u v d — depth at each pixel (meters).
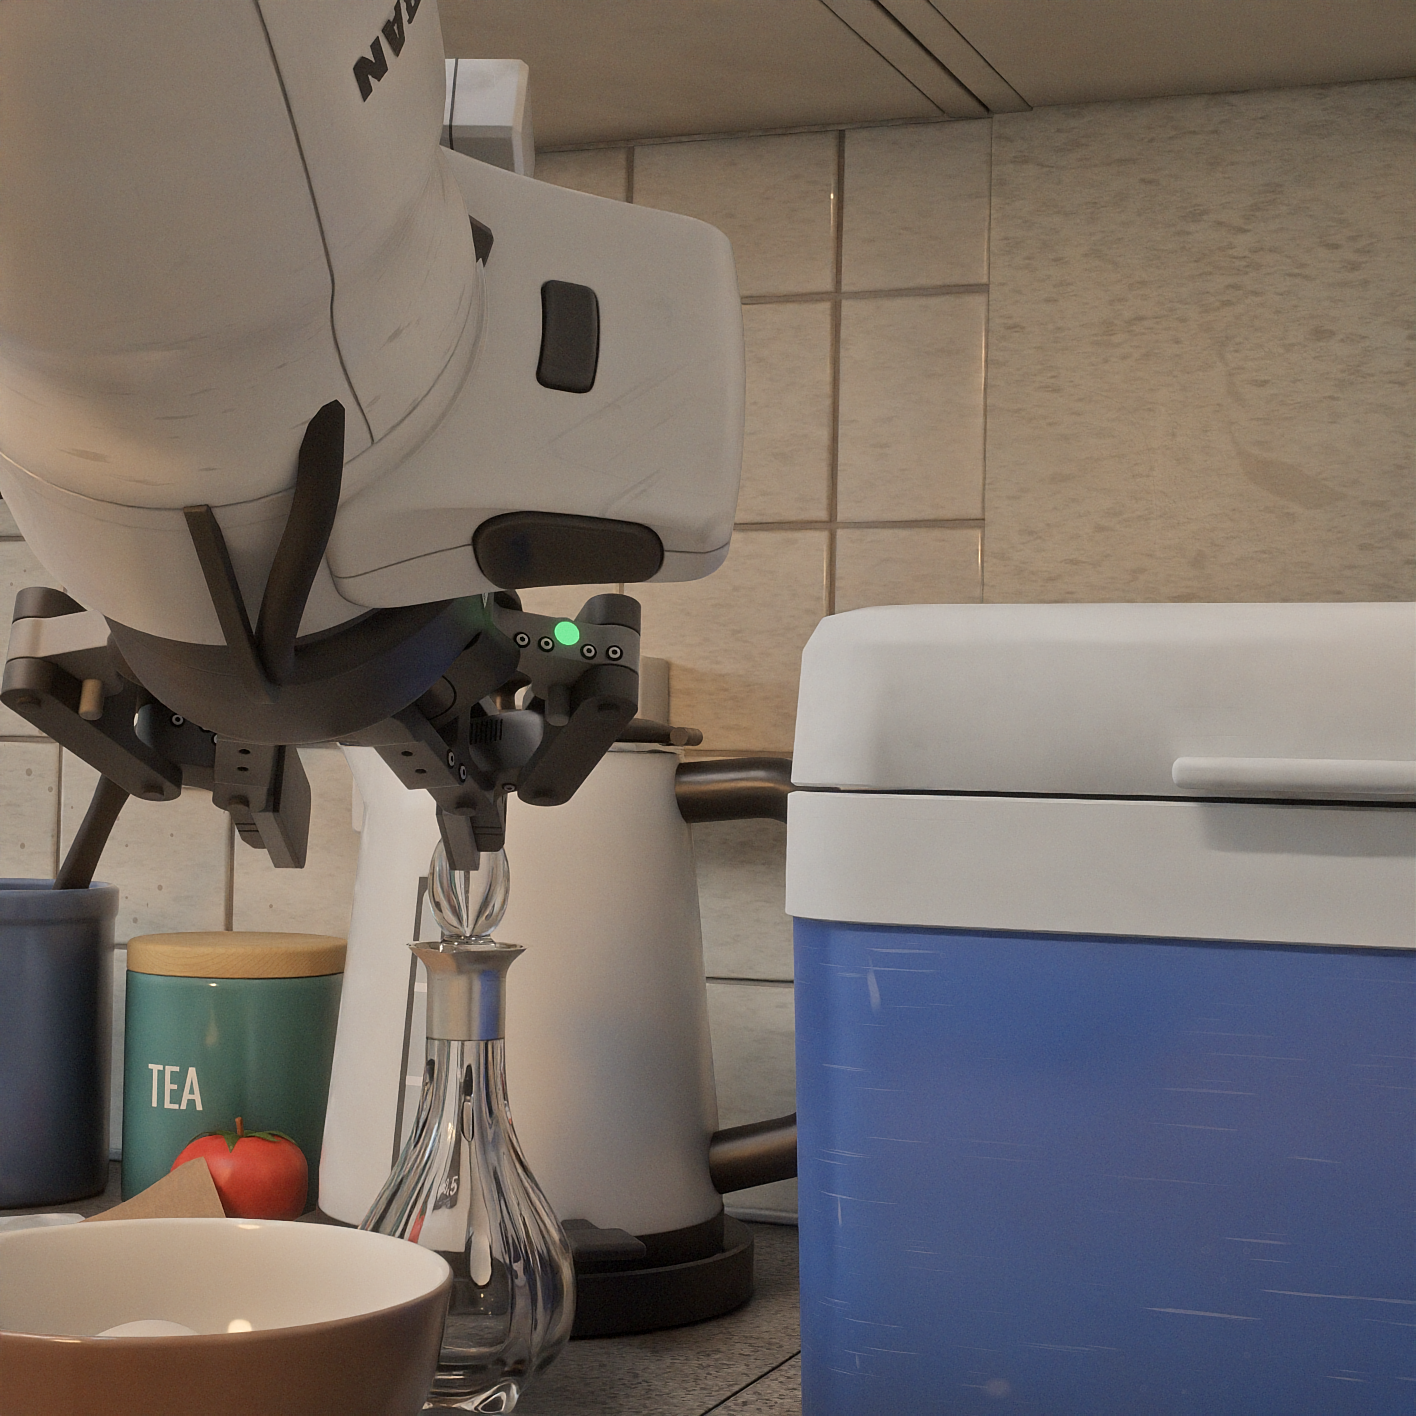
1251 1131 0.616
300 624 0.414
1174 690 0.625
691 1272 0.892
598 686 0.505
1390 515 1.007
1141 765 0.627
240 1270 0.715
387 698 0.464
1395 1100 0.603
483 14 0.941
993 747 0.642
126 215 0.314
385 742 0.508
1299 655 0.614
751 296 1.114
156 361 0.344
